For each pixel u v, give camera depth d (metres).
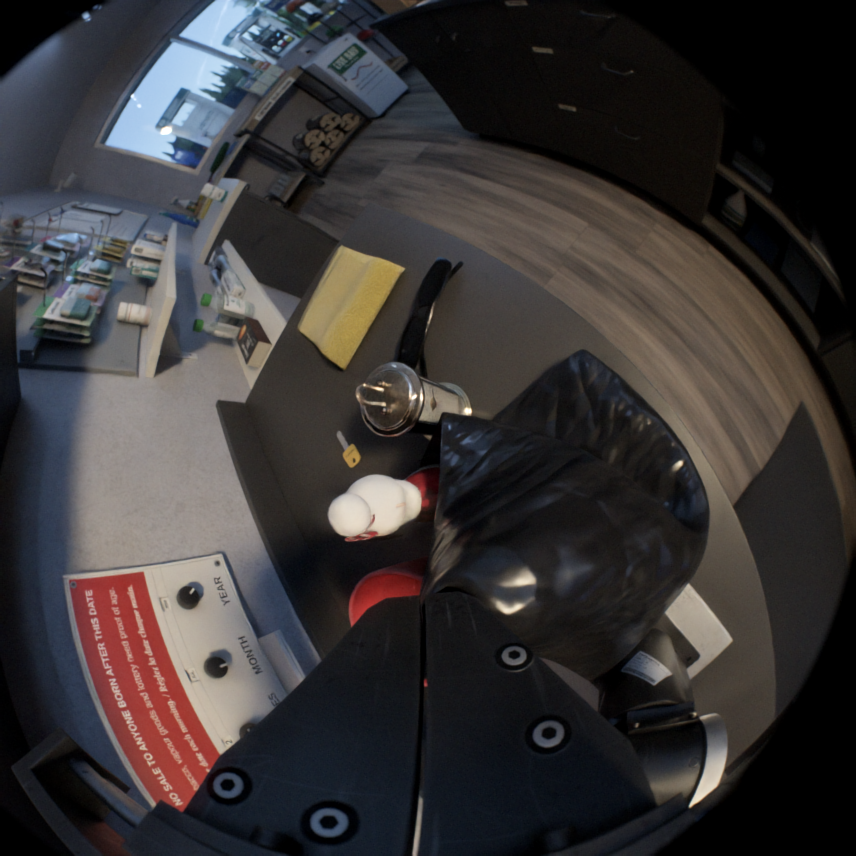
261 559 0.359
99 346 0.385
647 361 0.627
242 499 0.410
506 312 0.220
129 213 1.026
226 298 0.567
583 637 0.085
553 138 0.545
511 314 0.217
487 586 0.069
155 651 0.186
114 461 0.305
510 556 0.074
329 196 1.792
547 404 0.184
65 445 0.260
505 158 0.860
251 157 1.653
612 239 0.632
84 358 0.346
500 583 0.069
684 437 0.118
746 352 0.298
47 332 0.281
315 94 1.272
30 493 0.190
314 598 0.346
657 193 0.362
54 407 0.271
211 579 0.283
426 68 0.487
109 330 0.425
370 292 0.300
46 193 0.607
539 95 0.350
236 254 0.788
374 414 0.195
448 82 0.536
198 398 0.493
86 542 0.217
